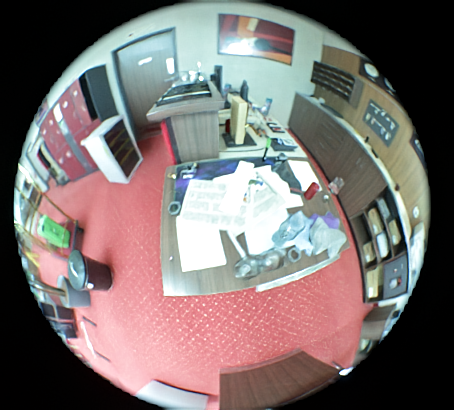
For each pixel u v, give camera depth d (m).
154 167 1.736
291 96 1.691
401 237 0.435
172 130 0.504
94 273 0.714
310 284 1.006
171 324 0.841
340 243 0.458
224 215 0.536
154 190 1.538
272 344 0.721
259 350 0.697
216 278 0.423
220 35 0.692
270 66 1.201
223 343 0.762
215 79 1.026
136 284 1.005
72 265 0.563
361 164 0.902
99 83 0.660
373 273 0.709
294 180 0.616
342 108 1.079
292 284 1.029
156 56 0.870
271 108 1.962
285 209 0.546
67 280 0.551
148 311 0.881
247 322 0.874
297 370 0.295
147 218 1.357
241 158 0.693
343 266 1.042
